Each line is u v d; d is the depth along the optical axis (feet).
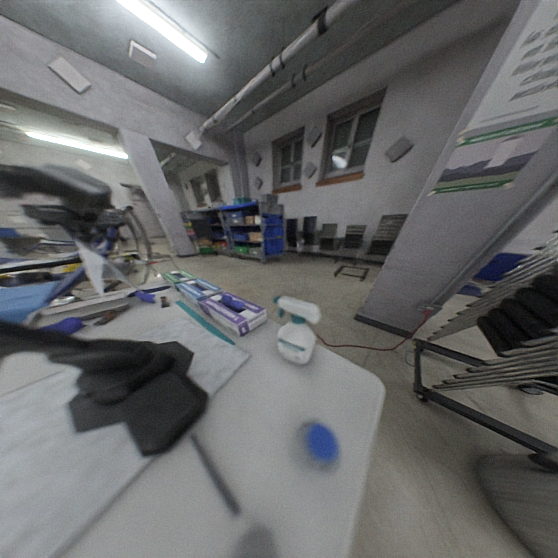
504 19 5.135
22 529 0.531
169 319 1.755
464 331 4.287
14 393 0.964
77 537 0.529
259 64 7.541
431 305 3.203
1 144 13.851
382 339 4.008
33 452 0.712
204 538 0.526
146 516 0.566
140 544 0.517
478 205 2.262
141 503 0.593
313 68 6.779
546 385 1.552
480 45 5.568
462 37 5.691
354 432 0.791
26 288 3.287
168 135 10.205
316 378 1.071
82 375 0.857
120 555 0.499
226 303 1.706
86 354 0.704
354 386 1.016
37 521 0.545
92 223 1.078
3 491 0.607
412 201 8.731
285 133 11.100
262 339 1.439
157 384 0.877
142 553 0.502
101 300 2.135
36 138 13.761
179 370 1.085
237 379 1.067
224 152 13.010
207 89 8.910
